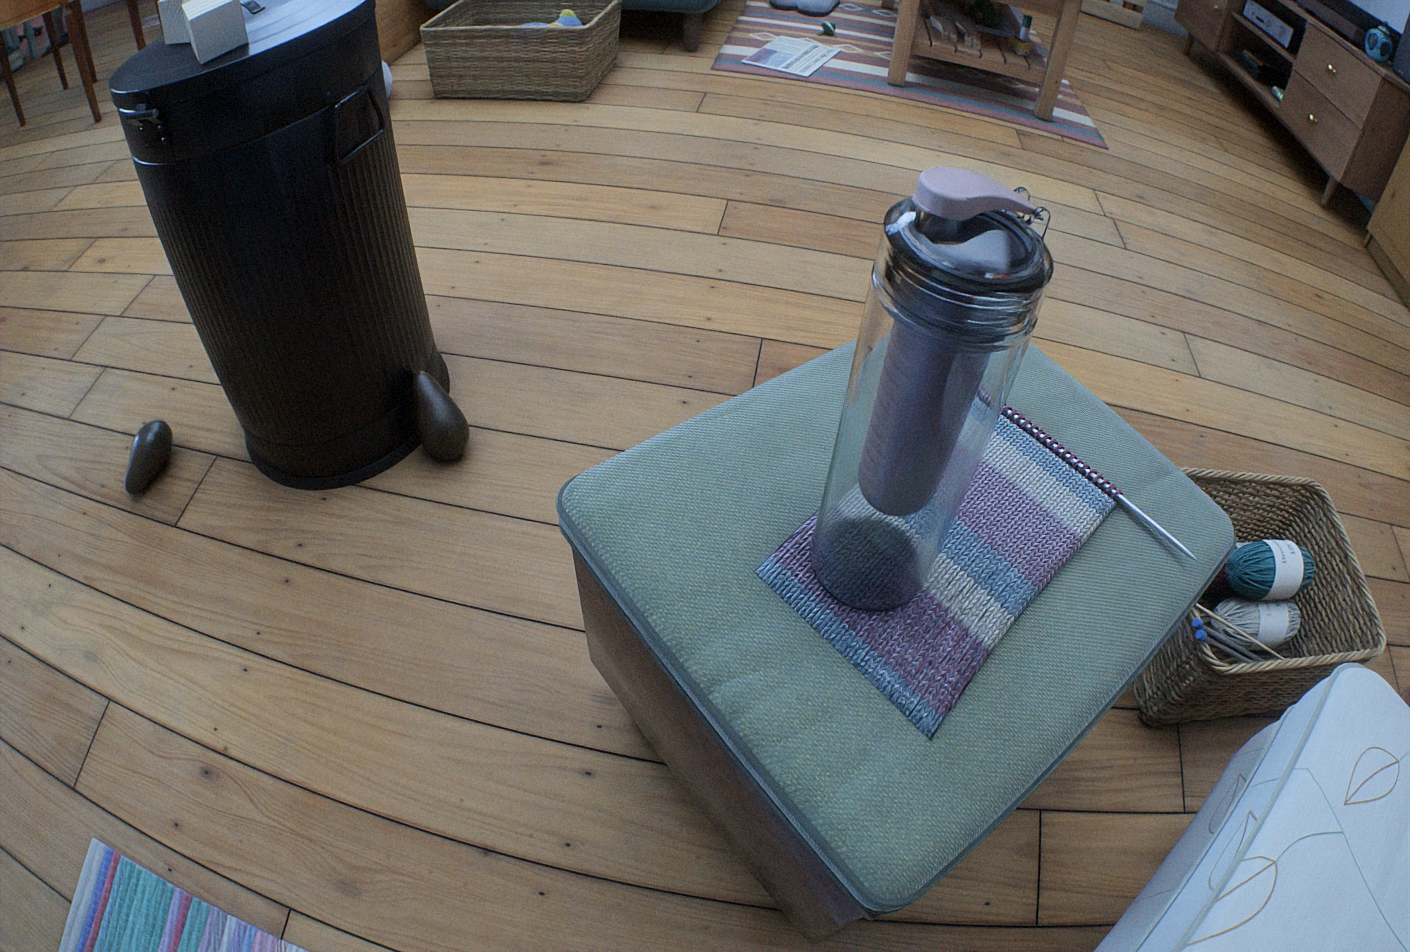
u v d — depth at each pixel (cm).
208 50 50.3
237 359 75.5
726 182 143.7
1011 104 186.8
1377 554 93.4
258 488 91.1
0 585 75.9
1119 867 65.6
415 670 77.3
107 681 70.7
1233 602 79.4
